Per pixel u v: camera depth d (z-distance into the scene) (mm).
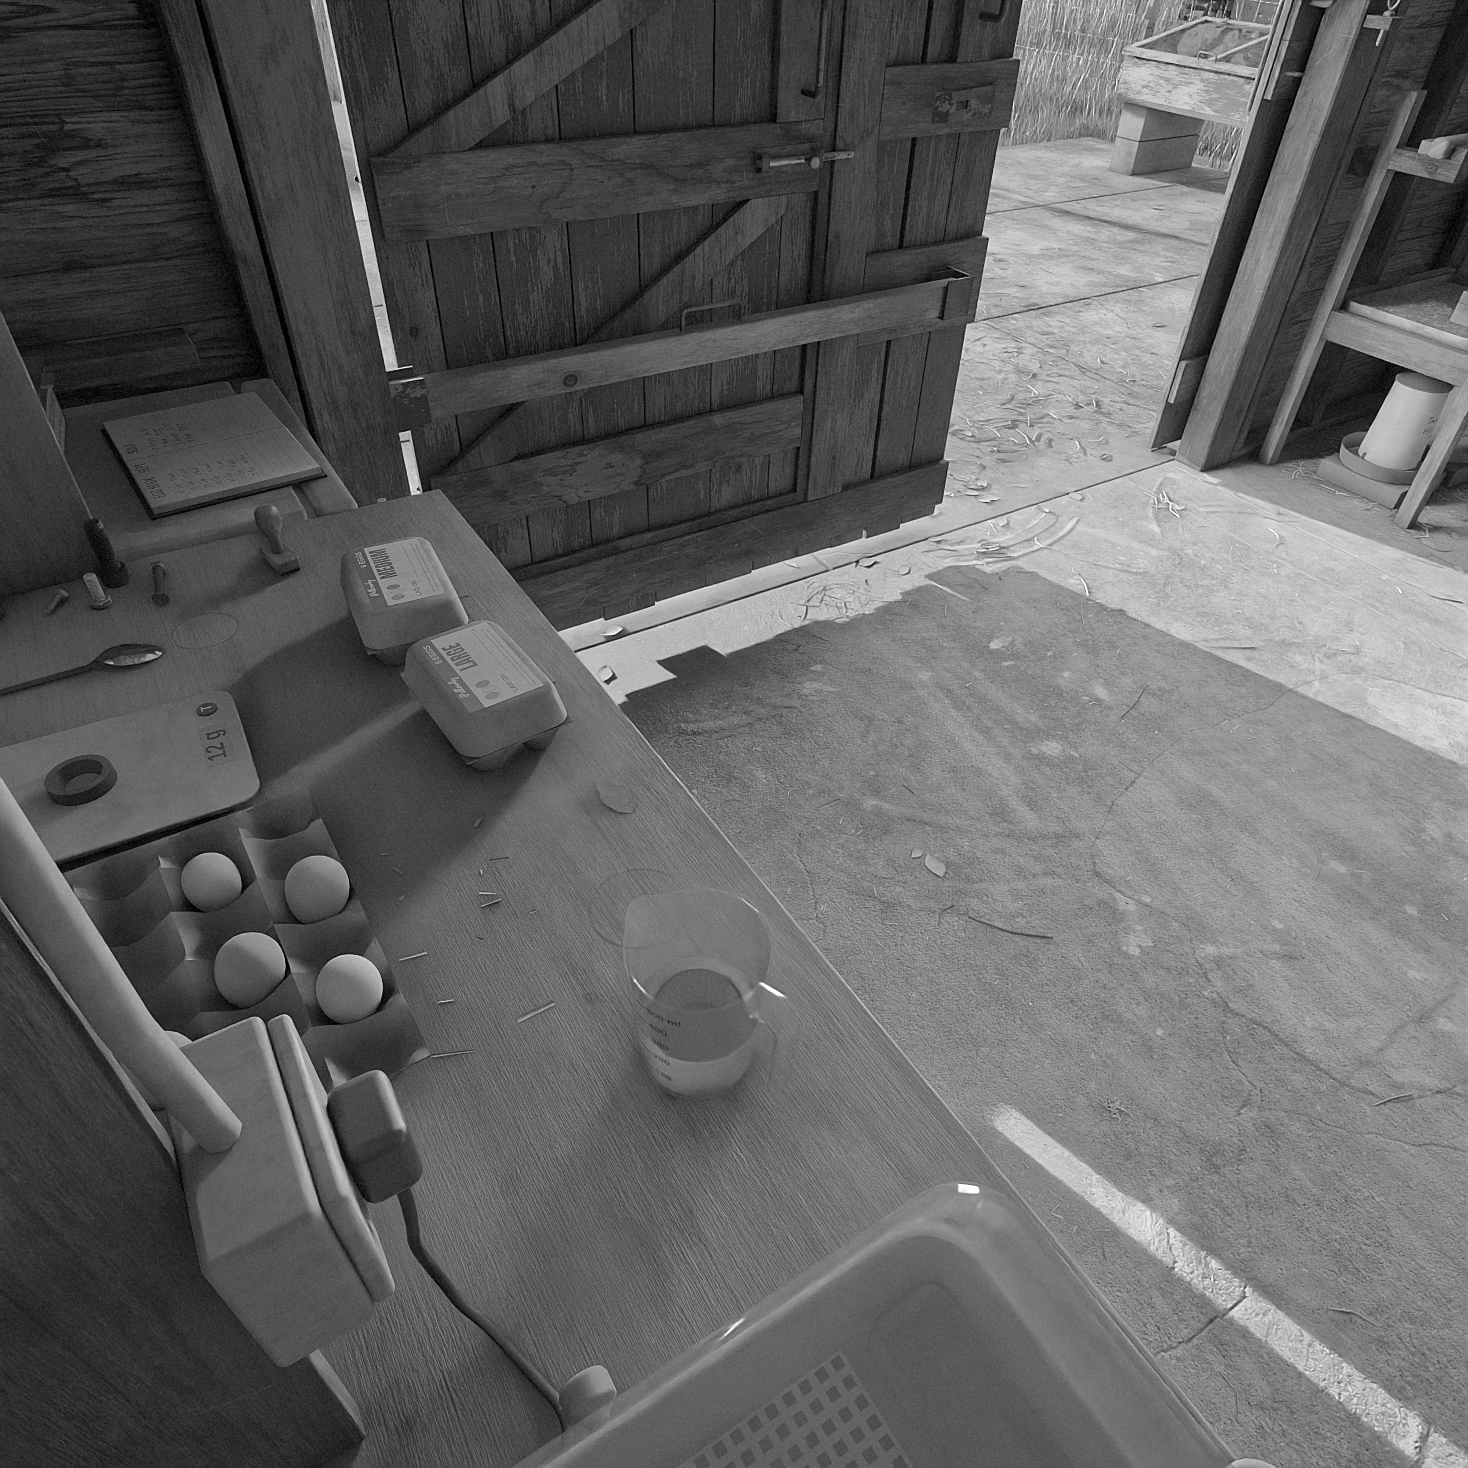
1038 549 2884
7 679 983
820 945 1804
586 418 2149
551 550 2294
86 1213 317
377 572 1018
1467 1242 1440
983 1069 1626
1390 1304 1374
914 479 2766
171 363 1545
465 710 859
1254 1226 1449
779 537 2619
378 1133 372
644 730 2236
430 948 756
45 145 1393
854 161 2112
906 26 2027
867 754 2196
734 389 2309
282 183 1488
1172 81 6063
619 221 1943
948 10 2056
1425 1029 1706
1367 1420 1269
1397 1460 1238
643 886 808
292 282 1569
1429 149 2641
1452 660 2527
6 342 962
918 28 2043
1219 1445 530
